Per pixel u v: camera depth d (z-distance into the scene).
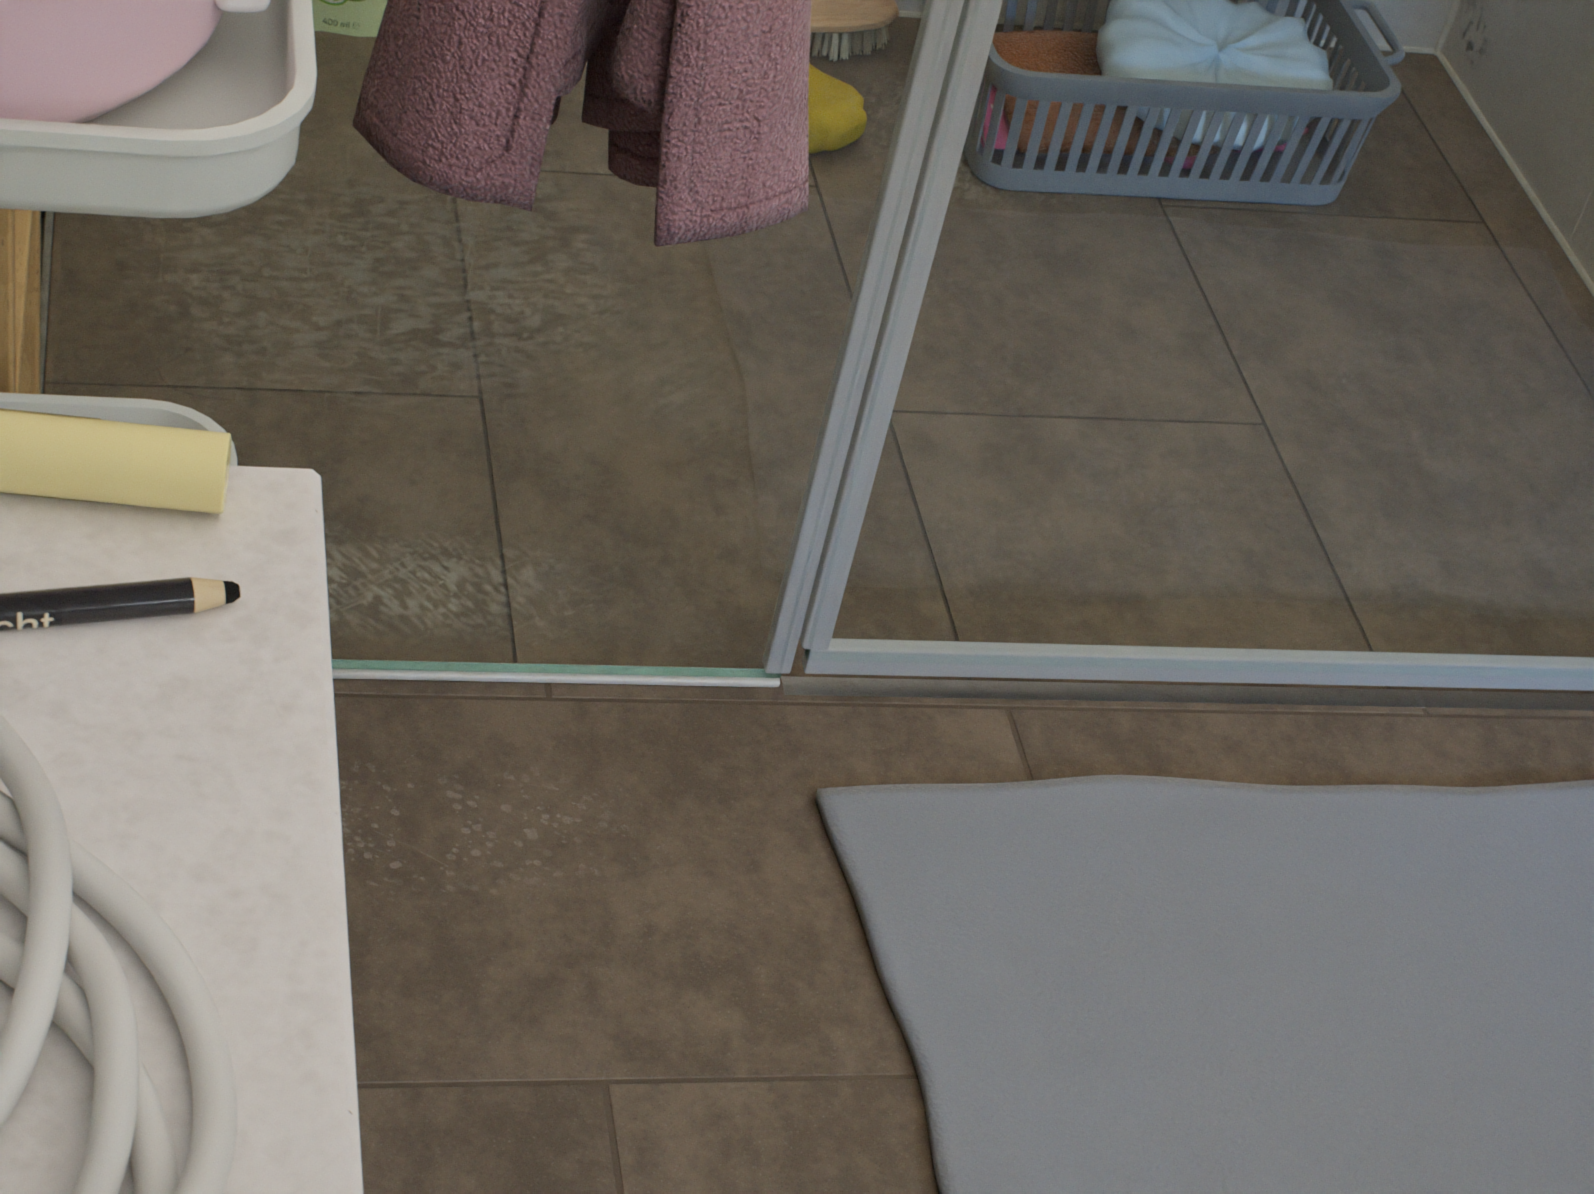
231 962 0.495
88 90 0.610
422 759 1.605
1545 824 1.735
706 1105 1.450
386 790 1.581
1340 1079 1.542
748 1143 1.436
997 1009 1.530
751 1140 1.438
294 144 0.627
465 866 1.547
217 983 0.490
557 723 1.650
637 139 1.287
